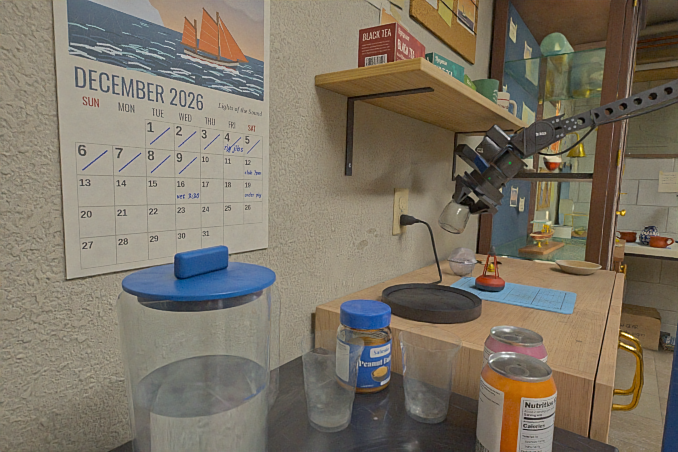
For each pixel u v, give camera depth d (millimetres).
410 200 1035
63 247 406
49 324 403
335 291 800
